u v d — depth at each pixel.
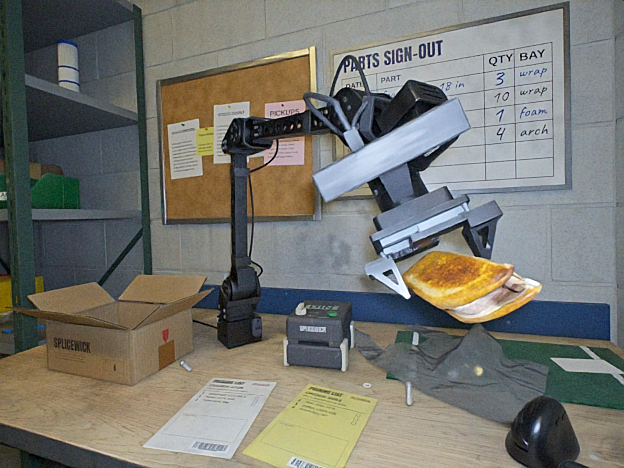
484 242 0.336
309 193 1.085
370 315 1.021
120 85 1.372
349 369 0.710
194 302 0.795
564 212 0.861
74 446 0.491
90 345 0.699
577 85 0.844
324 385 0.645
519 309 0.883
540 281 0.887
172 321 0.769
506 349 0.779
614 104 0.822
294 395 0.612
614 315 0.832
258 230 1.171
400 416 0.539
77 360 0.714
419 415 0.540
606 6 0.819
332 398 0.594
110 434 0.515
